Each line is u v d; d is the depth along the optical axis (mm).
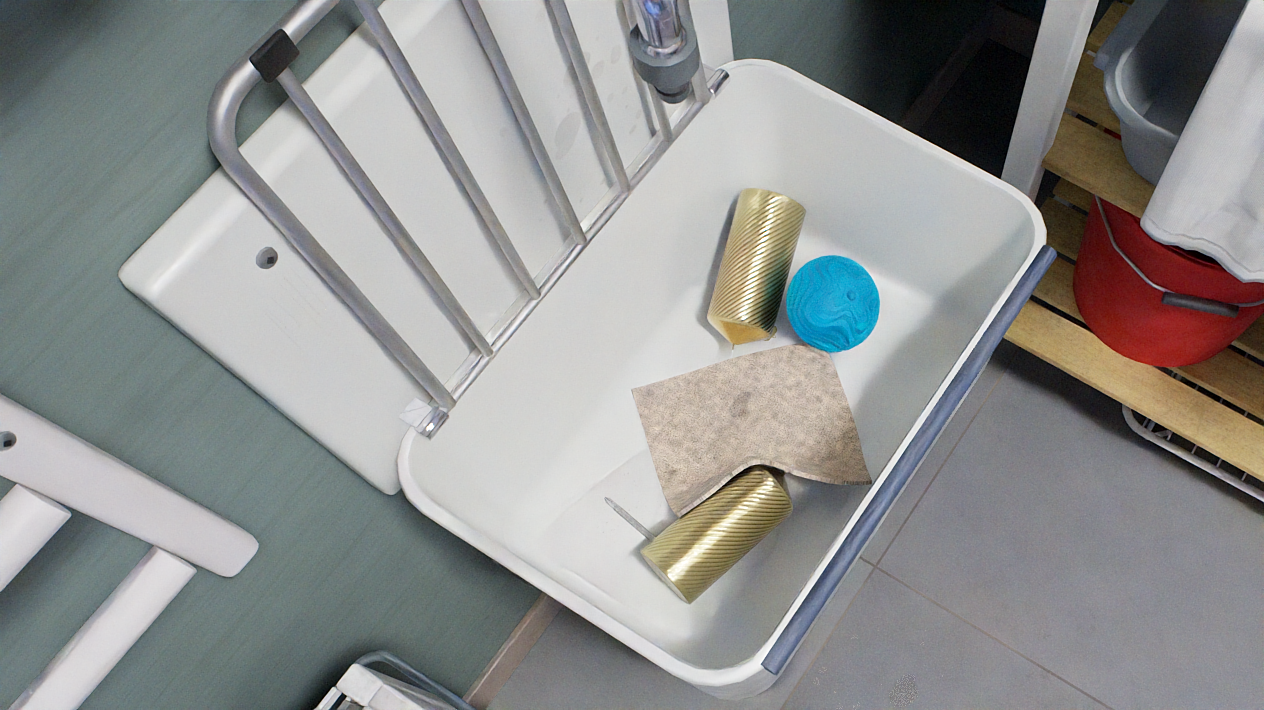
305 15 510
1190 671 1349
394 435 784
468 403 825
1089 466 1434
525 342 850
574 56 701
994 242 923
